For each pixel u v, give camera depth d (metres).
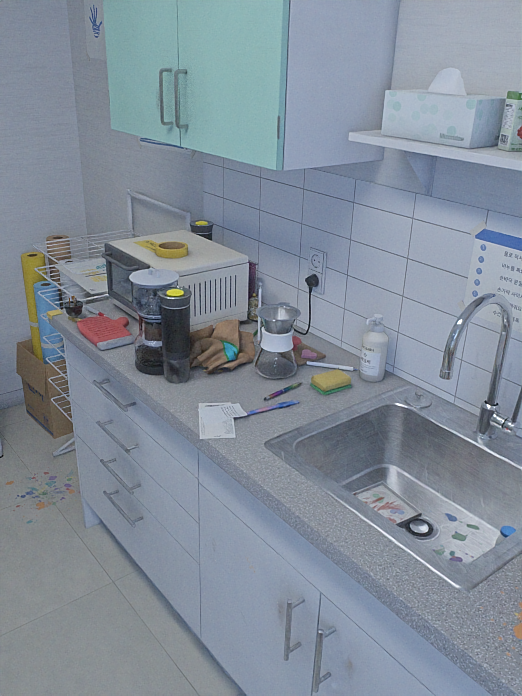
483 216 1.429
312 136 1.455
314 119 1.441
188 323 1.613
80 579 2.237
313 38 1.363
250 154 1.486
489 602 1.042
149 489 1.872
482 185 1.423
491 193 1.411
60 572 2.263
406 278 1.644
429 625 1.005
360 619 1.213
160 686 1.876
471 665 0.954
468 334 1.536
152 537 1.945
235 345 1.797
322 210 1.825
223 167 2.146
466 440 1.475
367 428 1.595
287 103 1.381
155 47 1.687
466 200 1.464
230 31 1.436
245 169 2.055
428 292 1.600
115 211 2.881
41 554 2.339
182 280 1.829
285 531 1.345
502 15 1.296
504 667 0.934
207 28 1.498
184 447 1.624
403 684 1.158
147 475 1.858
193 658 1.964
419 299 1.628
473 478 1.479
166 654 1.974
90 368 2.010
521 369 1.447
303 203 1.880
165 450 1.721
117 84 1.892
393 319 1.713
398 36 1.500
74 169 3.037
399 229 1.624
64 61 2.840
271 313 1.715
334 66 1.423
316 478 1.320
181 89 1.641
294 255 1.969
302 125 1.426
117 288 2.106
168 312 1.578
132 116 1.869
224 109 1.521
